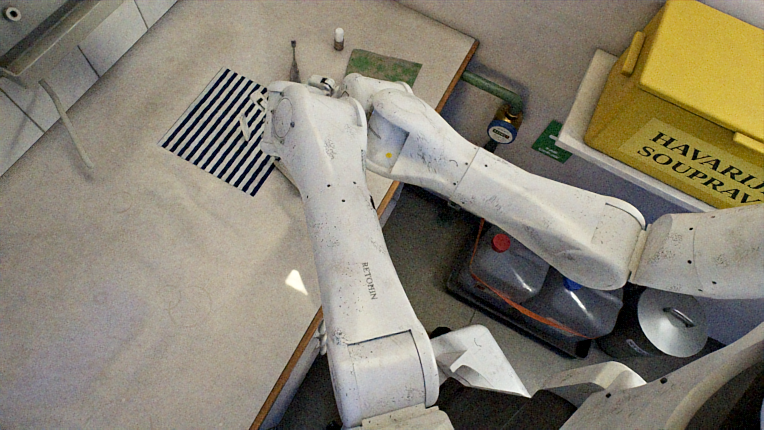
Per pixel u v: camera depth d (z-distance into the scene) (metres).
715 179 0.799
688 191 0.852
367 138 0.626
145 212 0.871
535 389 1.650
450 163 0.593
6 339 0.765
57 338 0.773
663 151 0.803
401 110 0.586
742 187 0.786
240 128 0.957
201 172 0.913
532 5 0.974
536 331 1.728
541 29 1.010
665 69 0.725
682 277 0.499
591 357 1.714
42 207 0.855
